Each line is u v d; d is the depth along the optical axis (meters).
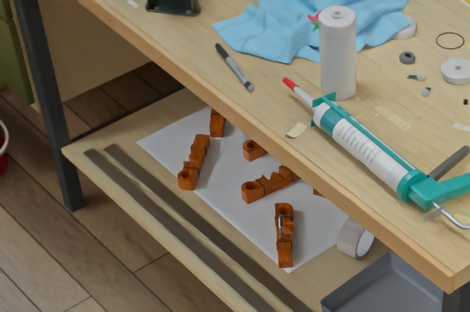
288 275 2.664
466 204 1.838
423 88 2.044
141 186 2.870
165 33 2.153
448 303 1.869
